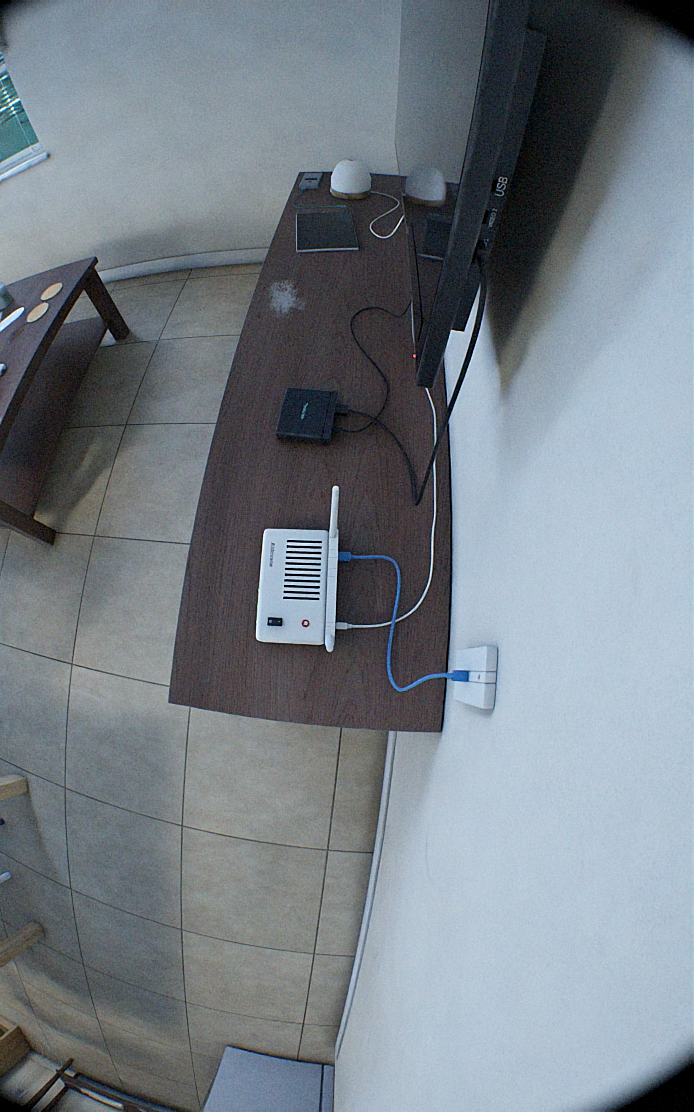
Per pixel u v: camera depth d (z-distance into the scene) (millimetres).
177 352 1494
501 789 332
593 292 218
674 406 155
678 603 154
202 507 696
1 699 1128
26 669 1160
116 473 1347
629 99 78
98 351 1537
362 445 717
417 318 411
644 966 73
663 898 93
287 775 1059
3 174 864
